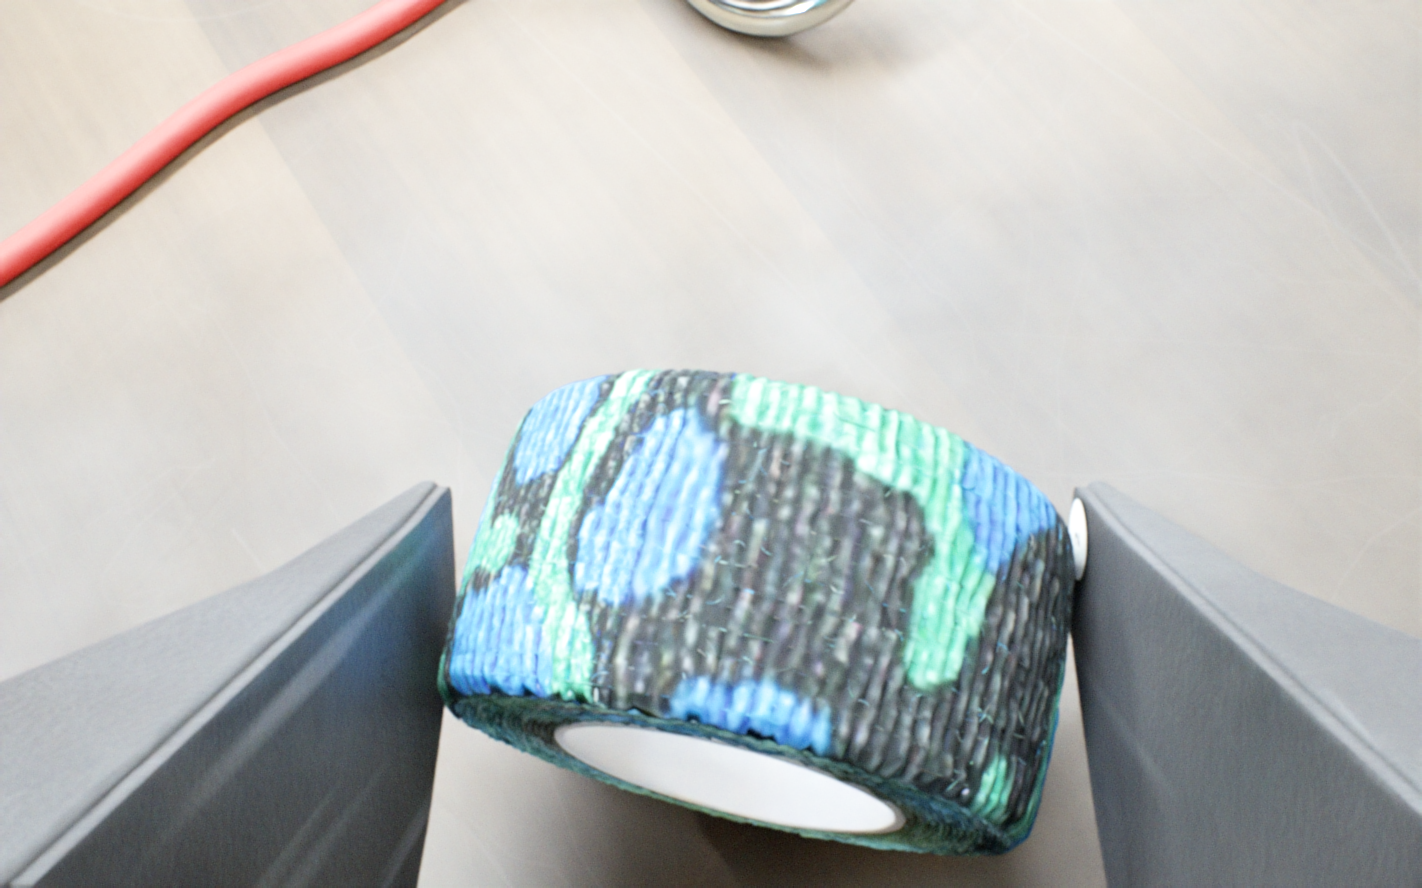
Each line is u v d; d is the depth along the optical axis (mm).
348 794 101
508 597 110
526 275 172
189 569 161
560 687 104
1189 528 153
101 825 68
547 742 127
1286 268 164
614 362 166
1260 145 170
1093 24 179
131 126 185
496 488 121
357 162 180
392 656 111
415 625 116
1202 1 179
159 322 174
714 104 179
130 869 70
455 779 149
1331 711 79
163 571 161
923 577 105
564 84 182
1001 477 112
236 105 182
